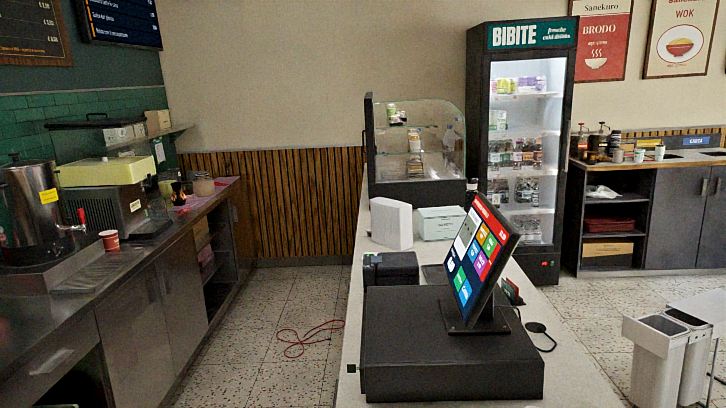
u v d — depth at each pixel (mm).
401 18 3651
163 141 3754
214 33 3710
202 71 3793
